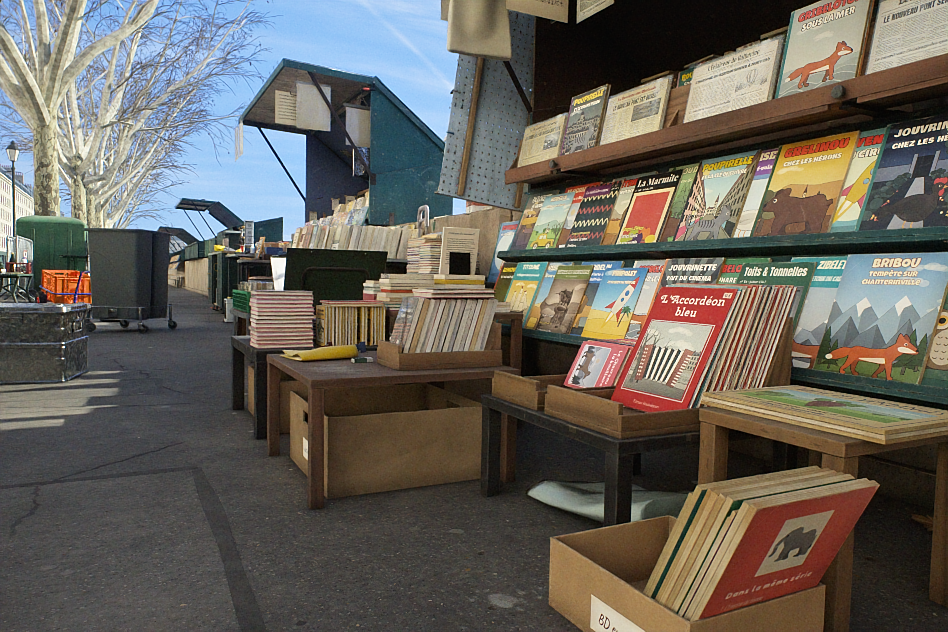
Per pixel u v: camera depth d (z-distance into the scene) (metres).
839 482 0.857
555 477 1.777
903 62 1.419
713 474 1.154
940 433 0.995
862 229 1.494
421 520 1.441
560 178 2.742
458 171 2.980
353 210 5.216
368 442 1.605
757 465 1.936
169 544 1.286
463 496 1.606
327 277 3.470
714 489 0.803
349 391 1.985
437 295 1.705
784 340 1.382
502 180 3.084
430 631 0.989
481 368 1.716
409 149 5.026
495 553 1.276
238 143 6.190
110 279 5.694
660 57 3.053
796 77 1.650
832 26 1.589
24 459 1.841
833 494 0.803
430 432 1.678
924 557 1.299
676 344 1.382
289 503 1.531
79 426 2.245
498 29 2.565
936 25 1.373
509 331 2.564
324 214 6.722
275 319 2.184
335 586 1.126
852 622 1.042
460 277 2.509
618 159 2.290
